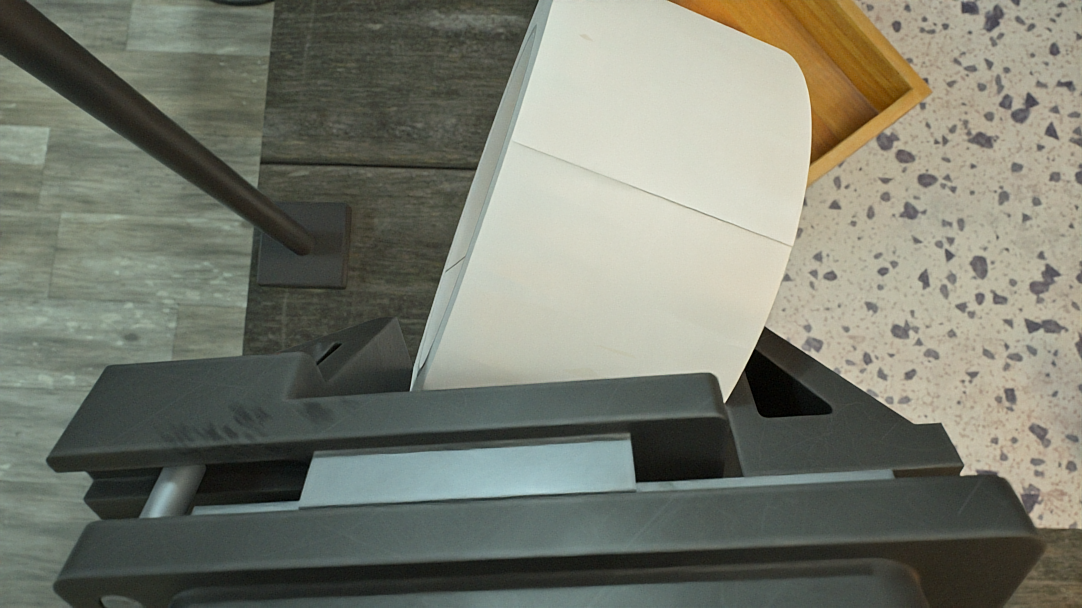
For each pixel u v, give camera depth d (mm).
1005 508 69
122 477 97
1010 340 477
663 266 106
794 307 480
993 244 487
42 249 1390
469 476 82
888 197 492
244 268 1384
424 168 496
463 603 71
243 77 1444
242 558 74
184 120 1430
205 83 1442
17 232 1395
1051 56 508
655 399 84
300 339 478
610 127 105
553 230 103
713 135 109
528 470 81
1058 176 494
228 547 75
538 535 72
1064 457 465
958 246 487
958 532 67
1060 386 472
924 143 498
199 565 74
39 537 1307
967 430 468
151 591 76
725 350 110
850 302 481
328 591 74
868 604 67
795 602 68
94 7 1467
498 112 185
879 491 72
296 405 90
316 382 99
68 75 227
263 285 476
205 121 1430
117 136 1425
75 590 76
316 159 497
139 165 1416
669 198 105
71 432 91
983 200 492
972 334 477
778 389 123
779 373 121
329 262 474
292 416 88
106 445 88
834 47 486
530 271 104
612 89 106
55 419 1340
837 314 480
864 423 108
